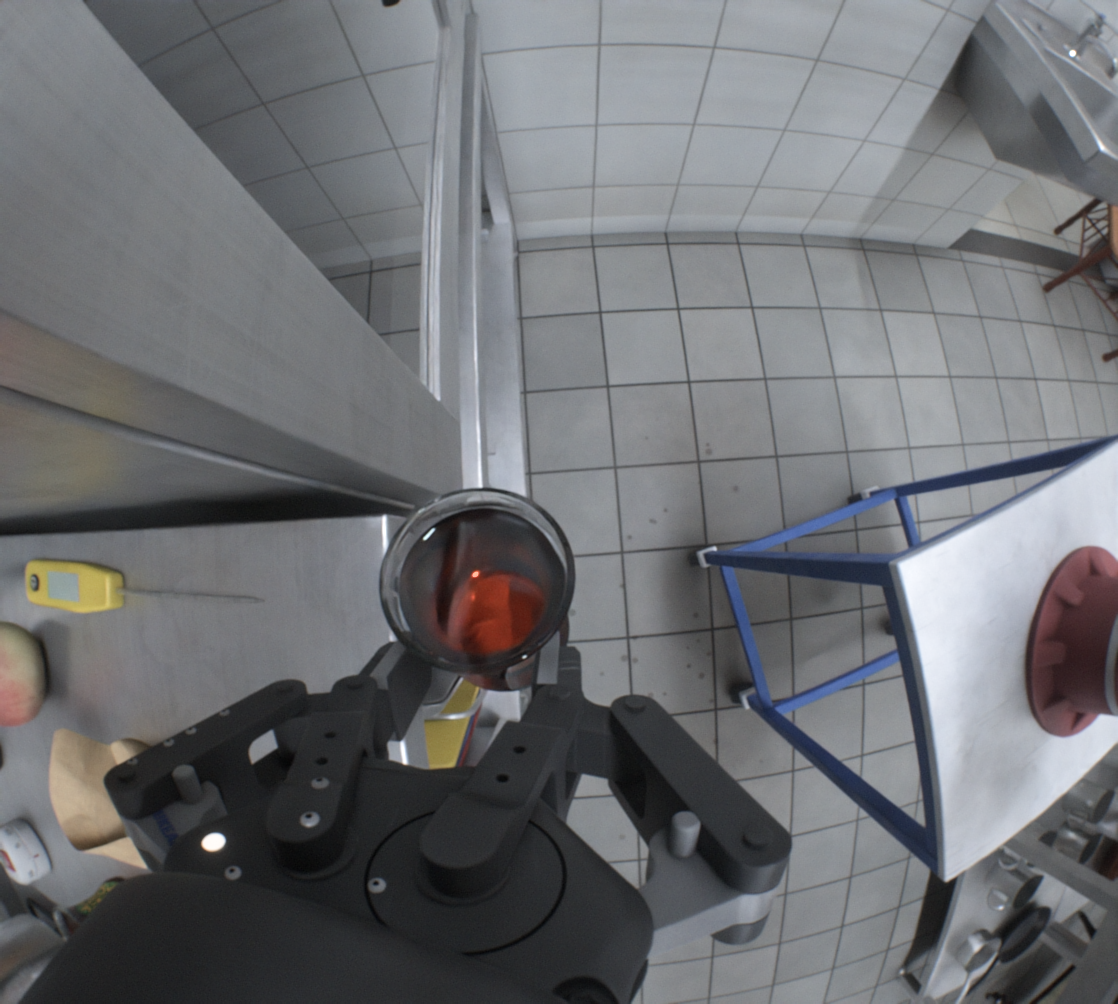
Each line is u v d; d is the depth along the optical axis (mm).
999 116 528
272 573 269
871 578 418
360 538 270
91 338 72
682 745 97
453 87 431
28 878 200
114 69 58
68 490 194
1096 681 281
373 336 232
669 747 96
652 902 64
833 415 1176
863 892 1011
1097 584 323
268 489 250
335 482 259
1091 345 1178
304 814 64
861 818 1045
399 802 80
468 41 551
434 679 760
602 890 62
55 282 60
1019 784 336
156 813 70
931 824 360
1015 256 1223
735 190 1064
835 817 1050
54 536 277
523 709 1011
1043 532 367
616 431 1187
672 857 74
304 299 163
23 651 235
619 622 1134
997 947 711
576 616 1139
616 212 1157
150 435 134
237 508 328
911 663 377
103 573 256
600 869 66
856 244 1234
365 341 222
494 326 1050
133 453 142
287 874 59
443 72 400
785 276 1225
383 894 59
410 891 60
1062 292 1204
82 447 125
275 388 145
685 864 72
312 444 170
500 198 991
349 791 77
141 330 86
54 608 271
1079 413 1152
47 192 53
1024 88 427
